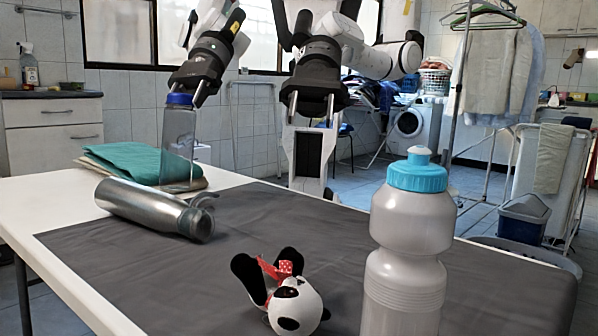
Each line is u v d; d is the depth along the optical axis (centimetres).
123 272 58.5
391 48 96.9
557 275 62.8
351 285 57.7
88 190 96.4
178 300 52.0
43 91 211.6
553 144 220.2
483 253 70.6
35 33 230.8
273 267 48.7
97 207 85.1
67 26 242.7
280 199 95.8
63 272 57.9
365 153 549.5
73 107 223.6
